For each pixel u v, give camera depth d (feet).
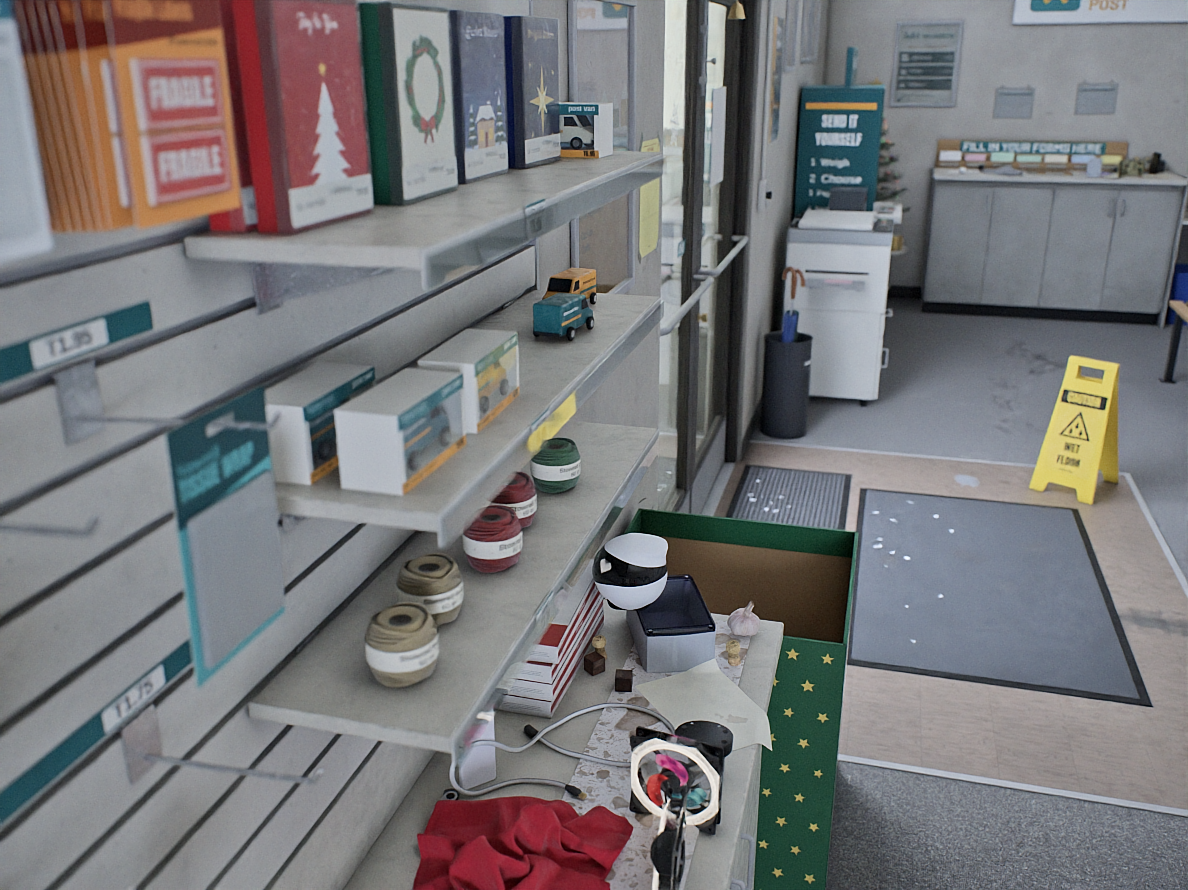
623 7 7.385
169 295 2.877
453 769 4.676
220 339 3.116
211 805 3.282
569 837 4.347
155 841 3.028
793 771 7.369
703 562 9.053
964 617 11.797
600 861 4.288
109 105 2.138
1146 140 24.716
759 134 15.168
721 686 5.551
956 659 10.978
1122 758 9.448
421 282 4.429
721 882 4.248
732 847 4.437
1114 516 14.390
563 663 5.419
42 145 2.164
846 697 10.370
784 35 17.123
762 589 8.986
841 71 26.010
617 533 8.647
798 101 20.408
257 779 3.527
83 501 2.630
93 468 2.671
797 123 20.605
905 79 25.676
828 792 7.348
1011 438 17.364
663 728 5.211
